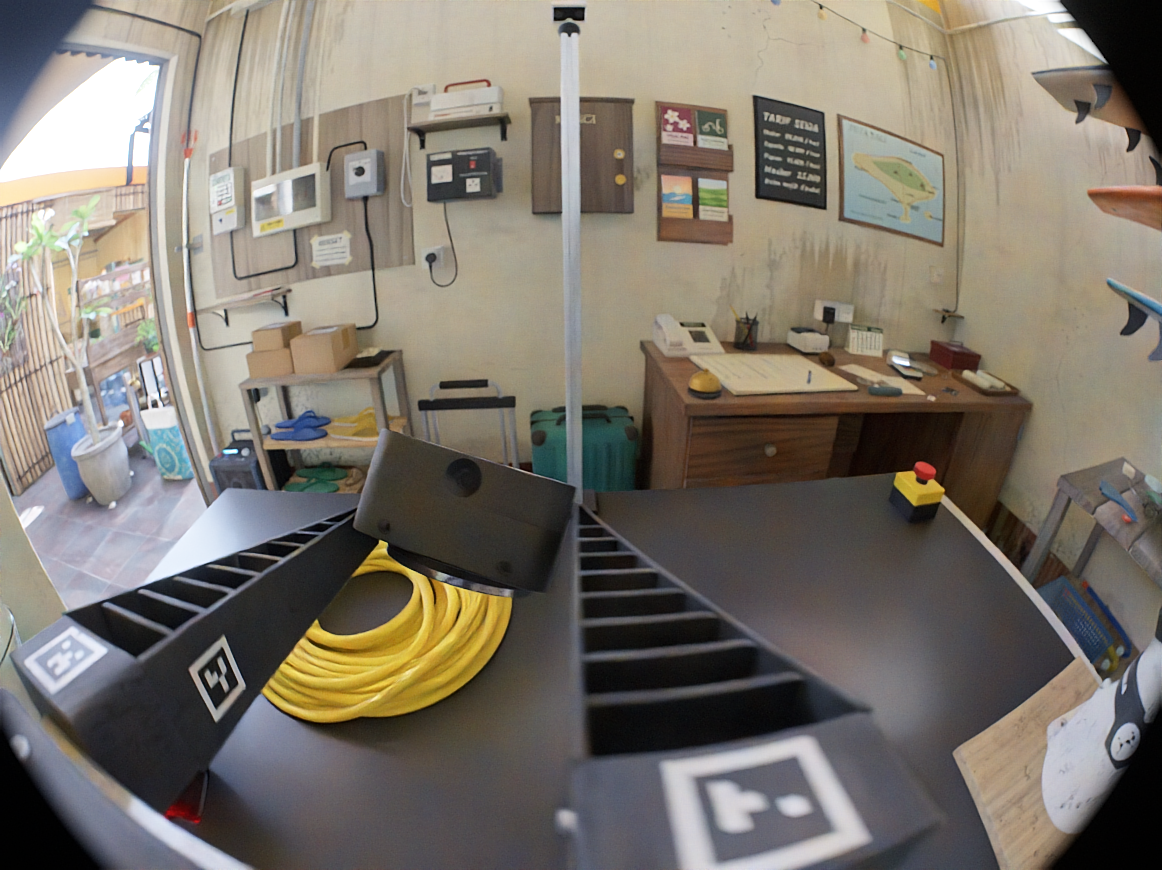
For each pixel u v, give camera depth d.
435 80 1.153
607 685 0.067
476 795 0.281
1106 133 0.364
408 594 0.501
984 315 1.365
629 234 1.423
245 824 0.197
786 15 1.036
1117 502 0.456
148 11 0.456
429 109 1.199
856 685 0.351
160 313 1.243
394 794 0.270
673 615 0.079
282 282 1.392
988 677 0.298
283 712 0.323
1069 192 0.689
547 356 1.587
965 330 1.508
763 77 1.170
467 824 0.254
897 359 1.334
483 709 0.365
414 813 0.257
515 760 0.316
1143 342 0.499
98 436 1.745
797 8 1.013
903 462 1.438
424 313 1.499
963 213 1.343
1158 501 0.387
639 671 0.066
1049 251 0.898
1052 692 0.222
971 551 0.496
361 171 1.176
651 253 1.452
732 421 1.073
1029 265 1.031
